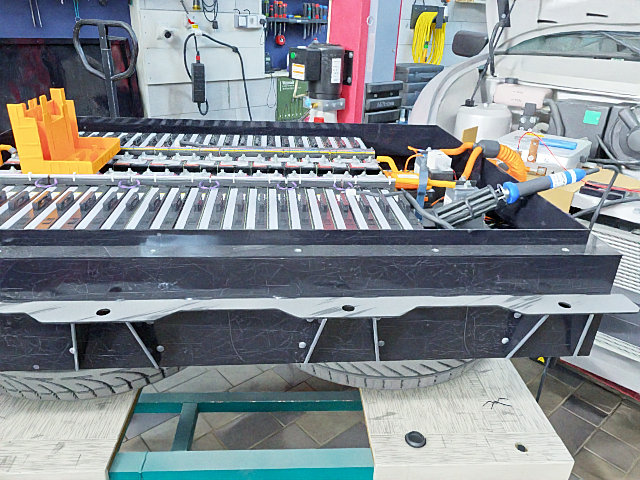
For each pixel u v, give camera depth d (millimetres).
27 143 897
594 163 1538
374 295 725
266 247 708
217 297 702
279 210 851
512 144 1467
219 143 1248
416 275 718
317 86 2196
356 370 946
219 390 1648
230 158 1117
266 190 943
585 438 1526
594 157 1713
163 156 1103
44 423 882
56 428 873
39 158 910
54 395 898
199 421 1521
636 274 1301
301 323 734
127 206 815
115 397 947
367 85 2233
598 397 1696
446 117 1857
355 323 743
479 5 4844
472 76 2028
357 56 2219
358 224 810
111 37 2388
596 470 1419
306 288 710
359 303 708
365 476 860
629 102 1721
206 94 3259
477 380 1038
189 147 1201
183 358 741
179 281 686
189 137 1291
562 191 1336
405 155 1466
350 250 710
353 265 701
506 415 947
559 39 6120
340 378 968
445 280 726
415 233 728
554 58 1933
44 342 707
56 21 2654
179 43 3006
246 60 3344
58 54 2701
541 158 1416
